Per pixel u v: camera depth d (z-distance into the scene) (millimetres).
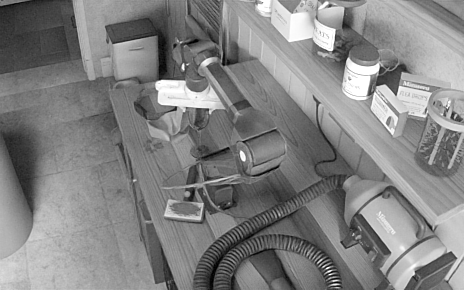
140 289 1827
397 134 789
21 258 1954
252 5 1285
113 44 2911
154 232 1664
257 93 1588
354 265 967
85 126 2818
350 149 1254
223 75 980
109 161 2548
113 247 2030
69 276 1880
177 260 1018
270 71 1698
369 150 786
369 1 1067
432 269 783
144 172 1280
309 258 978
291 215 1121
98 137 2728
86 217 2191
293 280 950
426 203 649
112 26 3061
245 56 1909
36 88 3183
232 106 913
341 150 1302
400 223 881
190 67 1046
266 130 874
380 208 930
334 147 1339
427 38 894
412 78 806
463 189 662
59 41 3757
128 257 1980
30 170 2479
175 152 1351
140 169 1291
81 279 1868
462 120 695
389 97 802
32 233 2090
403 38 969
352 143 1240
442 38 551
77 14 3022
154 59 3061
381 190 968
